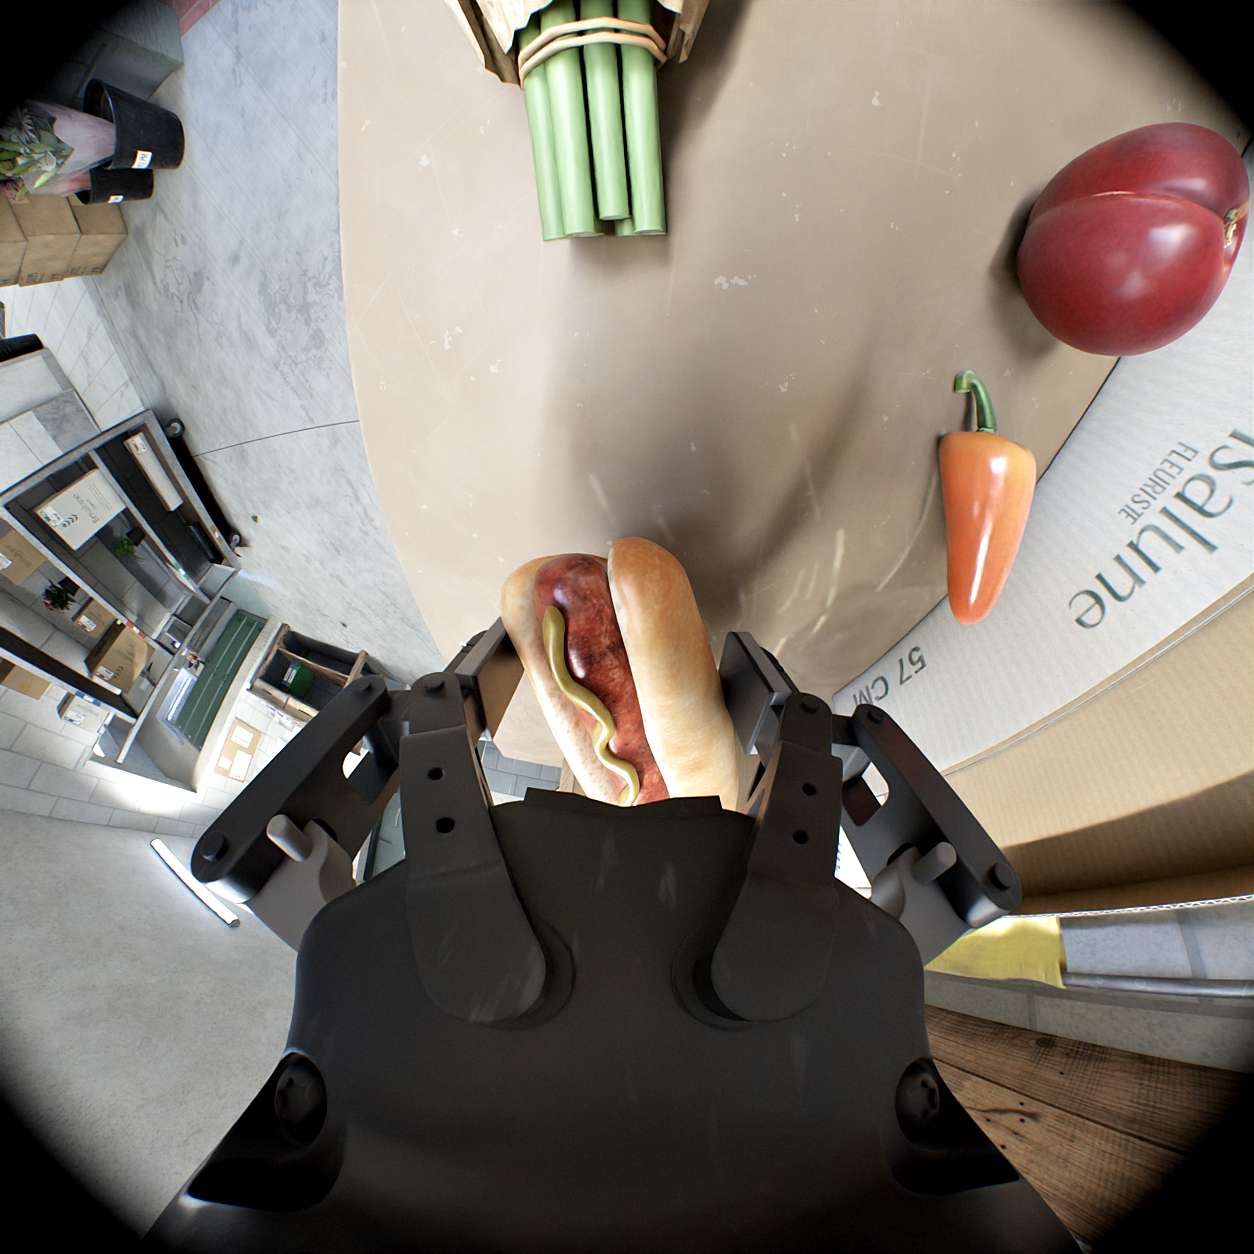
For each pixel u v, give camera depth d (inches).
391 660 91.53
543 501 4.94
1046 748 3.37
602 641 3.15
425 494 4.78
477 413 3.71
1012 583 3.37
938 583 5.28
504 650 3.46
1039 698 2.39
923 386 2.42
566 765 14.03
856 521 4.57
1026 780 3.77
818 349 2.60
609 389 3.49
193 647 54.13
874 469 3.74
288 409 25.60
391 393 3.23
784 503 4.58
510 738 16.03
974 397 2.11
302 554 52.90
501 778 94.50
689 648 3.24
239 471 31.23
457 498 4.88
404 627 73.81
